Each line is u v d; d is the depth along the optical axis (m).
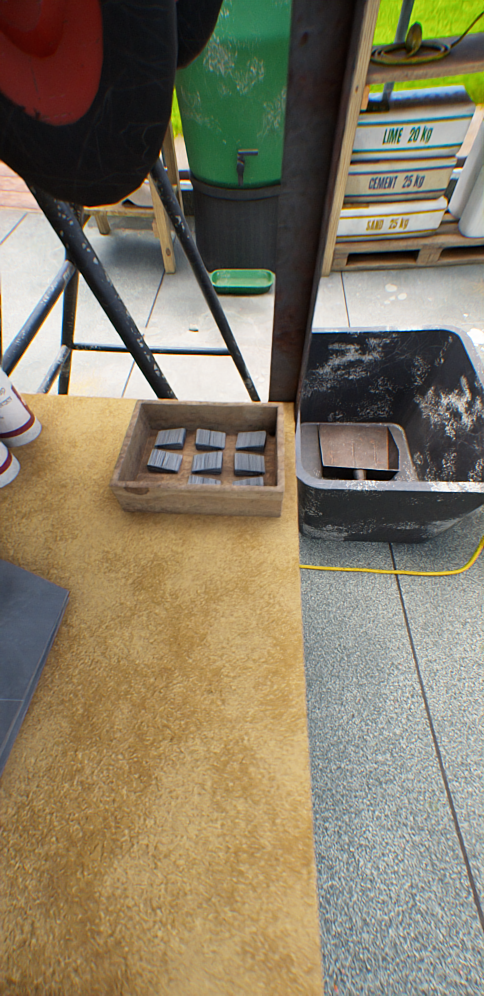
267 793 0.210
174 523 0.314
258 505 0.300
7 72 0.306
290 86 0.226
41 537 0.308
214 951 0.181
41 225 2.139
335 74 0.222
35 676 0.245
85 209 1.726
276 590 0.276
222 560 0.292
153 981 0.178
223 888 0.191
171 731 0.227
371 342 1.005
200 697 0.236
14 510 0.325
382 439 1.167
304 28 0.212
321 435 1.185
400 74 1.341
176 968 0.179
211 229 1.699
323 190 0.259
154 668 0.247
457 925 0.596
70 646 0.257
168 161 1.829
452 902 0.608
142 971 0.179
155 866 0.196
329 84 0.225
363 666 0.790
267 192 1.567
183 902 0.189
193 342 1.520
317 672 0.784
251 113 1.383
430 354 1.024
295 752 0.219
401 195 1.639
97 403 0.406
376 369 1.064
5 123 0.320
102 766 0.218
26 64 0.304
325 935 0.590
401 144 1.523
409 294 1.675
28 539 0.307
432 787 0.679
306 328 0.332
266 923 0.185
